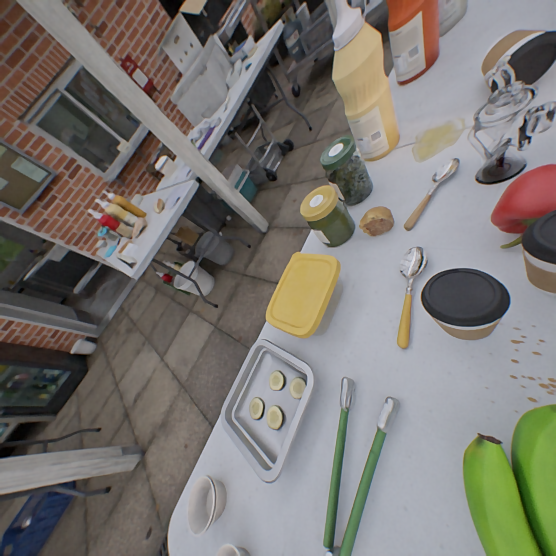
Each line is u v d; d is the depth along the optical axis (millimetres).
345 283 454
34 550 1866
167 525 1317
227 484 418
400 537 274
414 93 589
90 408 2508
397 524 278
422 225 415
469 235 365
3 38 2594
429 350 326
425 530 266
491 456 228
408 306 355
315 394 391
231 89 2012
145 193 3507
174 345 2111
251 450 379
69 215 3028
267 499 368
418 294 366
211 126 1798
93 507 1750
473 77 504
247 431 419
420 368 323
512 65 399
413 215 419
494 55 435
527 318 289
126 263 1434
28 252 5925
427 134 505
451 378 301
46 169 2804
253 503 379
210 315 1985
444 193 420
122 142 3144
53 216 2944
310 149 2243
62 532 1828
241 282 1931
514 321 294
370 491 301
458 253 361
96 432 2207
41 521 1855
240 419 446
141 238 1641
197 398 1612
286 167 2371
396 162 520
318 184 1901
